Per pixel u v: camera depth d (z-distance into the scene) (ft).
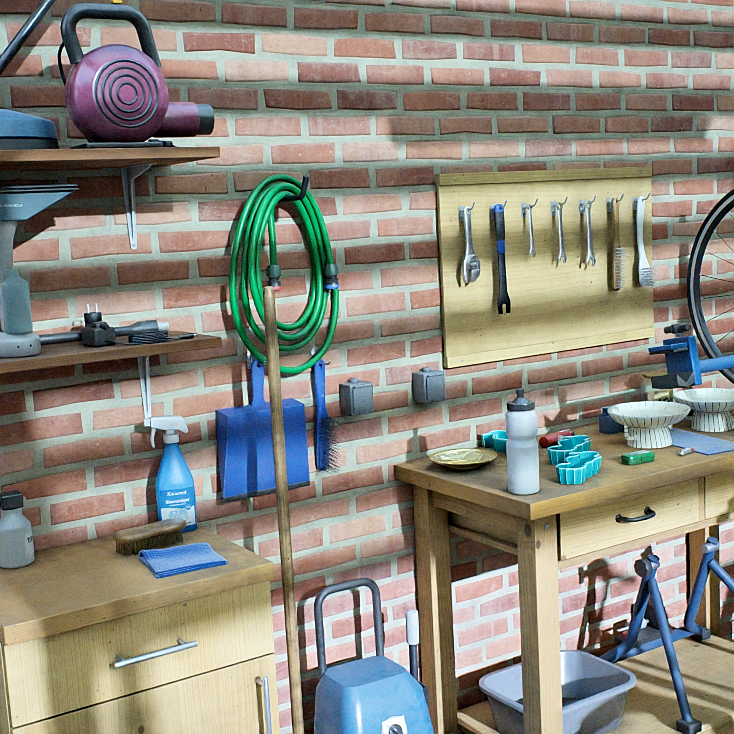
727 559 12.354
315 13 8.946
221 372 8.790
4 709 6.803
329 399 9.360
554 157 10.469
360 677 8.969
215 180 8.614
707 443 9.876
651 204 11.117
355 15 9.147
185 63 8.390
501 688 10.116
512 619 10.709
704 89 11.486
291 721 9.433
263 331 8.967
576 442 9.899
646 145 11.098
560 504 8.415
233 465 8.720
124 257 8.280
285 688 9.373
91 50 7.221
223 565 7.500
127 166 8.081
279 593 9.261
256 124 8.752
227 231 8.704
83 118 7.108
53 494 8.146
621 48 10.809
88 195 8.081
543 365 10.627
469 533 9.592
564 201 10.271
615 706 9.742
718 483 9.616
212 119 7.588
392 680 8.939
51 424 8.085
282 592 9.276
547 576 8.611
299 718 8.595
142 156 7.246
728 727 10.015
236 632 7.484
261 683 7.527
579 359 10.879
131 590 7.092
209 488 8.830
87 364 8.189
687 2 11.228
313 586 9.431
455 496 9.034
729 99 11.687
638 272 11.103
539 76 10.272
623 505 9.005
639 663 11.173
